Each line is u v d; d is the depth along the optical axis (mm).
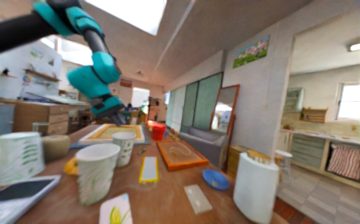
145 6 1872
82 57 4339
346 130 2068
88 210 181
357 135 1961
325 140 2058
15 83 1773
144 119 1169
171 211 200
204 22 1577
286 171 1774
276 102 1321
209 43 2023
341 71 2194
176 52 2498
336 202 1250
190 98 3322
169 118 5038
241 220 201
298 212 1025
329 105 2283
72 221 162
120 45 2534
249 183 201
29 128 1534
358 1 884
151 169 319
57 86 2710
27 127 1524
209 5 1322
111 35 2198
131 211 189
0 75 1569
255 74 1598
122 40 2320
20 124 1489
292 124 2776
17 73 1785
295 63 2276
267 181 185
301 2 1155
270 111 1368
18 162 218
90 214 175
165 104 6727
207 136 1401
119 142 302
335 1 992
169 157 397
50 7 339
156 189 248
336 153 1875
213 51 2257
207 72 2513
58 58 2633
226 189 261
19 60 1791
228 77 2071
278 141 2601
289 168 1596
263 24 1476
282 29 1349
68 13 345
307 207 1106
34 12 330
